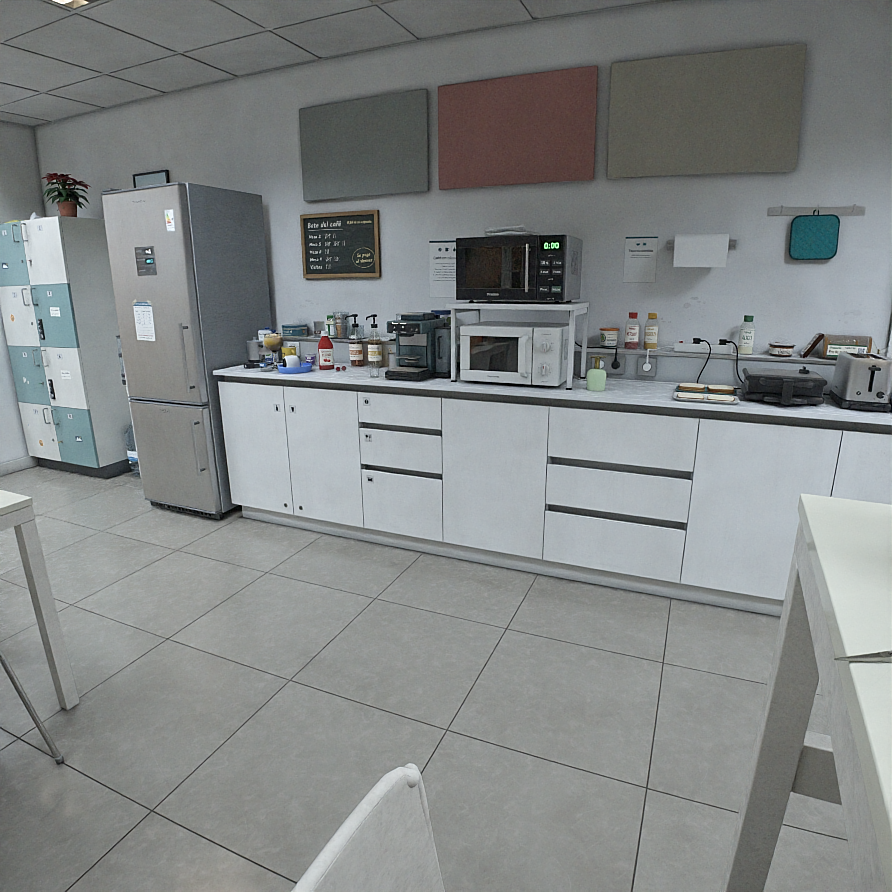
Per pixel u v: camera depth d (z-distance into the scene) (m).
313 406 2.950
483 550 2.824
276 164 3.358
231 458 3.273
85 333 3.824
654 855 1.350
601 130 2.641
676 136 2.495
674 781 1.564
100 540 3.099
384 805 0.380
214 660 2.105
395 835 0.391
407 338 2.808
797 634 0.614
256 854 1.361
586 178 2.689
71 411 3.975
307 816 1.470
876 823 0.248
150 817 1.452
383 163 3.062
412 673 2.040
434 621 2.359
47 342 3.896
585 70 2.567
